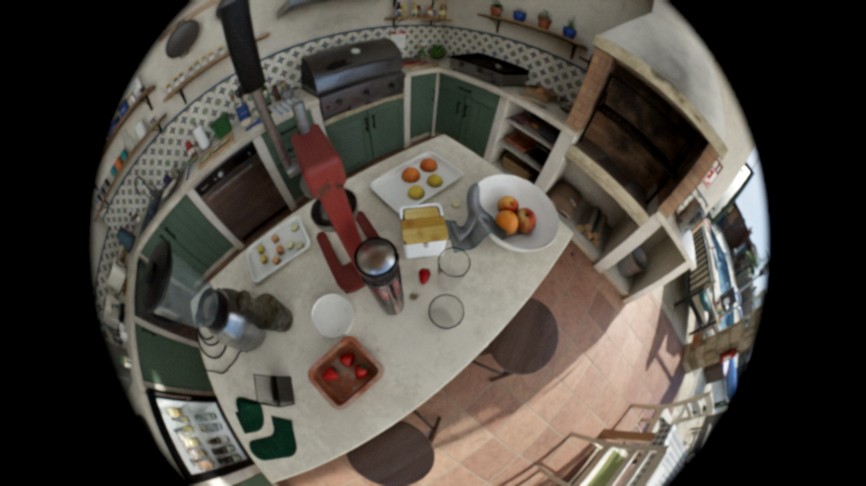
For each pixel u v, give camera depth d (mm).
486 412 1081
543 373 1212
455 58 1529
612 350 1256
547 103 1436
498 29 1384
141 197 551
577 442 857
